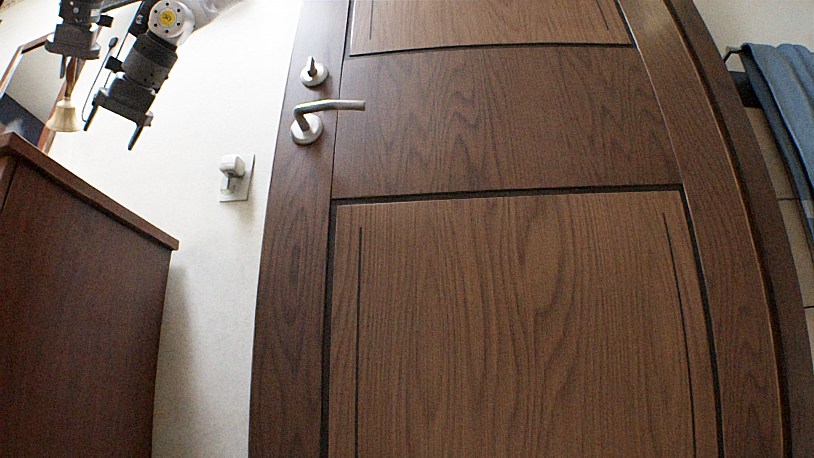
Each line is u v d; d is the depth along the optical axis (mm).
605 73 704
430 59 757
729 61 893
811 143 671
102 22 717
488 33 766
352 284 625
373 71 763
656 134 649
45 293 490
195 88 1015
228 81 1007
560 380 540
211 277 820
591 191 632
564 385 536
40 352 467
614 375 531
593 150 653
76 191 548
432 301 601
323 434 555
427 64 754
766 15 946
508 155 667
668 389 511
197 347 771
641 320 551
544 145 666
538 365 551
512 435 523
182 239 859
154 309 755
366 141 709
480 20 781
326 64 785
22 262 451
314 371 585
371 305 610
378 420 551
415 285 613
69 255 544
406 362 575
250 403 578
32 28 1334
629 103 676
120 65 684
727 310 534
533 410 531
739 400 486
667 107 665
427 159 682
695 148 631
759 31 925
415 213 652
